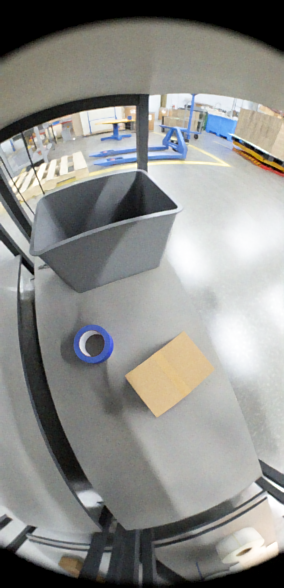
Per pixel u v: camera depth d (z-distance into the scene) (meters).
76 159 1.419
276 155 1.578
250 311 0.748
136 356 0.472
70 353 0.468
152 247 0.467
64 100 0.158
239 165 1.806
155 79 0.091
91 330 0.453
